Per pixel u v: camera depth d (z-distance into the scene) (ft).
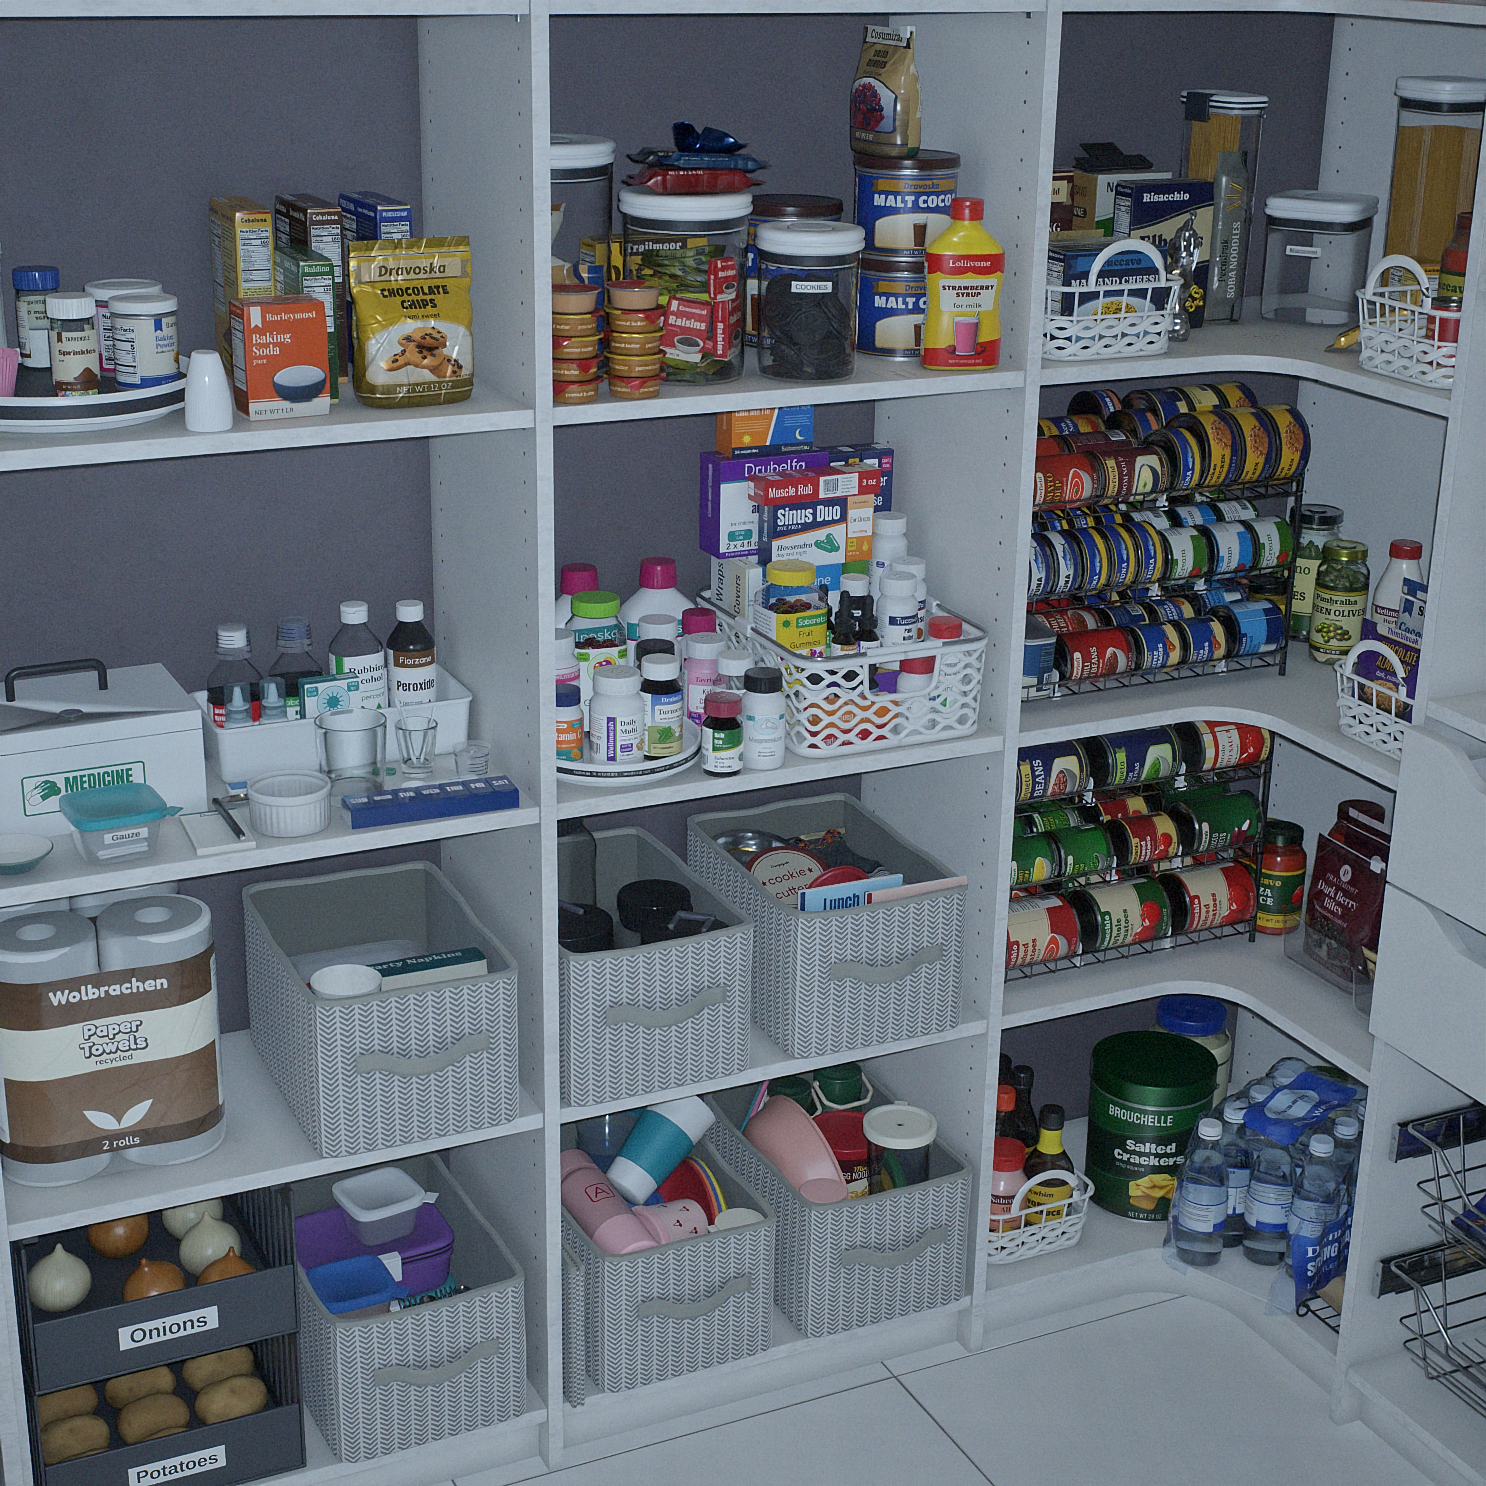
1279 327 10.002
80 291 8.504
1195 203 9.736
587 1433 9.805
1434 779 8.831
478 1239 9.788
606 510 9.691
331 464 9.117
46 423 7.563
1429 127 9.651
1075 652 9.729
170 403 7.798
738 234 9.563
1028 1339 10.591
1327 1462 9.786
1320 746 9.536
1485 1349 10.055
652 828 10.266
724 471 9.512
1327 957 10.301
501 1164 9.670
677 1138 10.139
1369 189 10.443
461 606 9.176
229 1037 9.640
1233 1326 10.705
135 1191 8.497
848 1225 9.891
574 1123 10.513
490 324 8.456
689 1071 9.292
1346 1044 9.762
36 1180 8.491
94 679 8.714
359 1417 9.111
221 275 8.469
